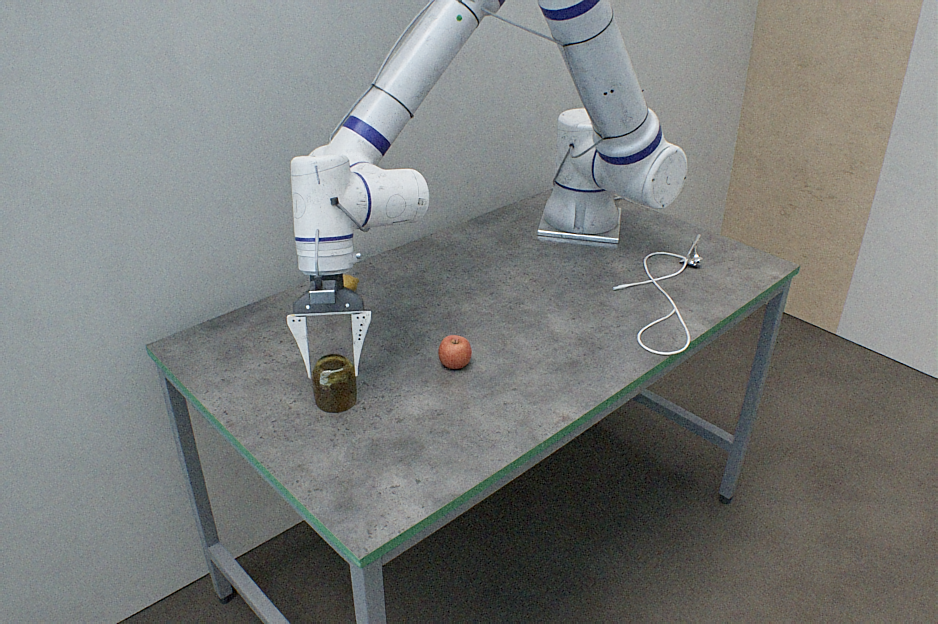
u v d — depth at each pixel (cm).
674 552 210.4
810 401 269.1
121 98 140.9
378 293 175.0
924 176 258.9
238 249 172.1
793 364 289.4
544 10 147.3
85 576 175.9
